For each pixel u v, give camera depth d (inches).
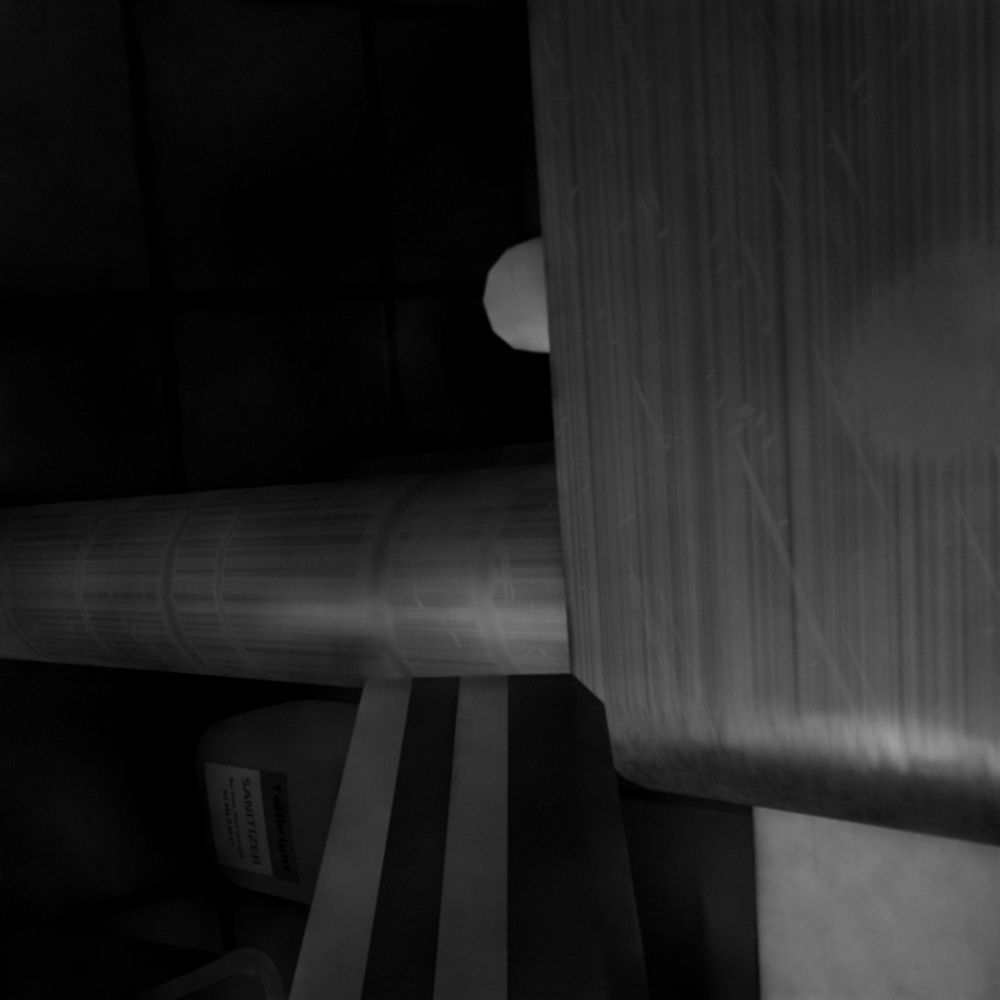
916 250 7.06
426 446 39.13
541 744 3.65
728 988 39.60
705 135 7.84
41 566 15.71
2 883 33.84
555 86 8.55
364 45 36.90
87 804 34.81
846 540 7.63
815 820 36.77
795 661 8.00
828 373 7.54
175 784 36.03
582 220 8.57
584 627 9.13
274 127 35.75
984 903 33.76
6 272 32.50
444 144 38.50
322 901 3.02
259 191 35.70
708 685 8.48
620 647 8.93
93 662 16.19
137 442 34.60
